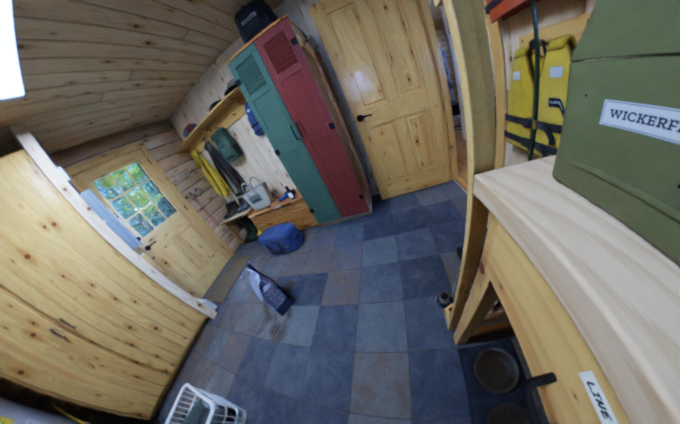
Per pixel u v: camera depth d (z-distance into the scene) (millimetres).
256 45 862
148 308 865
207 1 565
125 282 763
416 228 1363
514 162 622
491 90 147
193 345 1124
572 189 105
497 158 733
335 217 1811
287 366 811
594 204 84
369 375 659
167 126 1597
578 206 93
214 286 1841
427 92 1193
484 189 180
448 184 1665
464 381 487
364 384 630
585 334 52
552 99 274
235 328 1173
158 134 1490
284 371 788
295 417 564
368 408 536
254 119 1549
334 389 647
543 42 228
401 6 808
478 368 496
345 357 772
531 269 123
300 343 920
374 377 644
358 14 876
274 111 1187
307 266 1514
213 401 519
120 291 713
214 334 1177
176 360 899
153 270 972
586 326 53
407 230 1389
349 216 1843
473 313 363
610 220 68
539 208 115
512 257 157
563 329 78
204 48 958
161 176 1506
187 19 600
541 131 352
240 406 641
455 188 1563
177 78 1075
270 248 1805
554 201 110
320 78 1179
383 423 468
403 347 715
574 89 71
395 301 943
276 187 2193
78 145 678
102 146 886
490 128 175
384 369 660
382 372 652
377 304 973
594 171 76
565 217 94
